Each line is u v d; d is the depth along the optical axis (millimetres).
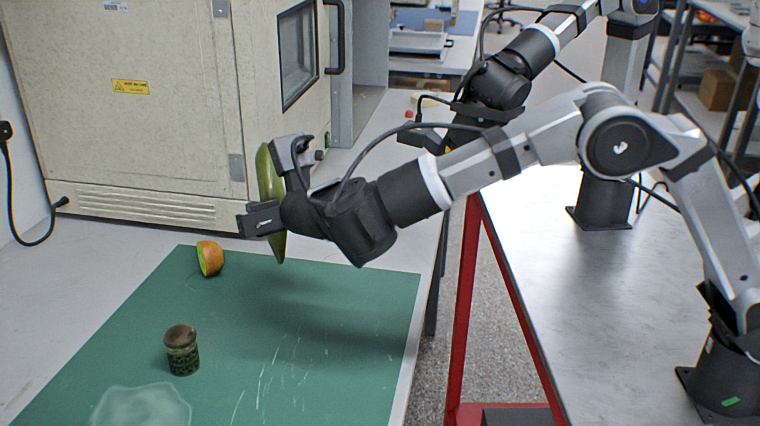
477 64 754
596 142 495
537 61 757
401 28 2444
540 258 942
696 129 512
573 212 1074
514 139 527
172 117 914
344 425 657
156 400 685
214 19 828
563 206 1103
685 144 513
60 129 966
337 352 761
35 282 891
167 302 849
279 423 658
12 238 997
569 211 1077
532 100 4681
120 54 881
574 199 1129
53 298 856
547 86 5036
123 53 879
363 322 816
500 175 541
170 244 993
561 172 1239
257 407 678
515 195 1141
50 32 886
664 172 528
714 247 560
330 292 876
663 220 1060
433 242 1011
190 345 705
